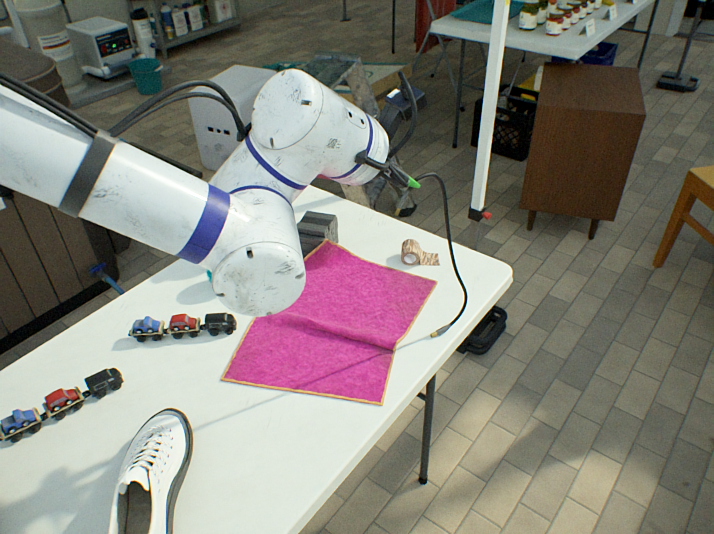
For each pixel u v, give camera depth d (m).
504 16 1.494
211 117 3.025
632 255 2.540
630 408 1.906
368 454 1.802
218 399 1.067
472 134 3.336
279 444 0.987
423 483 1.711
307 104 0.659
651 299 2.314
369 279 1.318
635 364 2.052
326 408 1.043
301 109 0.648
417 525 1.619
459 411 1.918
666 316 2.236
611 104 2.263
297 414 1.035
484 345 2.092
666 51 4.542
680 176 3.051
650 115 3.644
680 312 2.251
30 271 2.151
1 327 2.141
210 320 1.173
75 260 2.284
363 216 1.529
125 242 2.675
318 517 1.647
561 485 1.700
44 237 2.145
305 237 1.332
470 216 1.887
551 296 2.347
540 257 2.550
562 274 2.454
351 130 0.707
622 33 4.921
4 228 2.015
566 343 2.142
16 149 0.502
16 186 0.525
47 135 0.513
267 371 1.111
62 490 0.933
